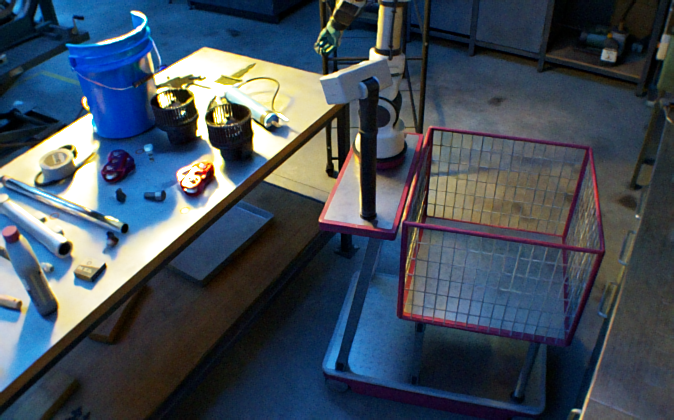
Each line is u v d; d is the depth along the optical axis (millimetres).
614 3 4194
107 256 1549
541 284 1883
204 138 1995
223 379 2241
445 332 2201
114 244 1582
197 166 1793
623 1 4151
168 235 1609
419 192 1876
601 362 1191
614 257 2690
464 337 2179
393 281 2416
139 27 1982
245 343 2376
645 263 1411
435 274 1935
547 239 2049
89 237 1611
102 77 1837
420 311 1814
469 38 4358
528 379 1881
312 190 3160
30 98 4148
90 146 1984
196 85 2308
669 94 3914
